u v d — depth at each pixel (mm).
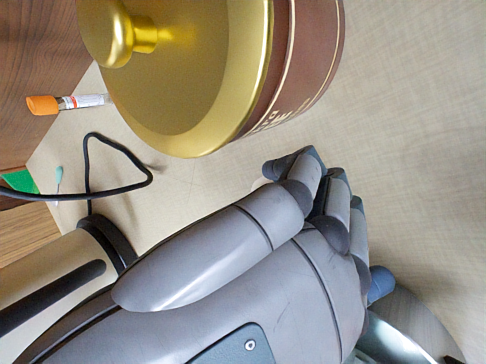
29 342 324
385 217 165
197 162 254
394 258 169
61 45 258
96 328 67
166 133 120
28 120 389
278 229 80
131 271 76
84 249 381
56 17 226
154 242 358
